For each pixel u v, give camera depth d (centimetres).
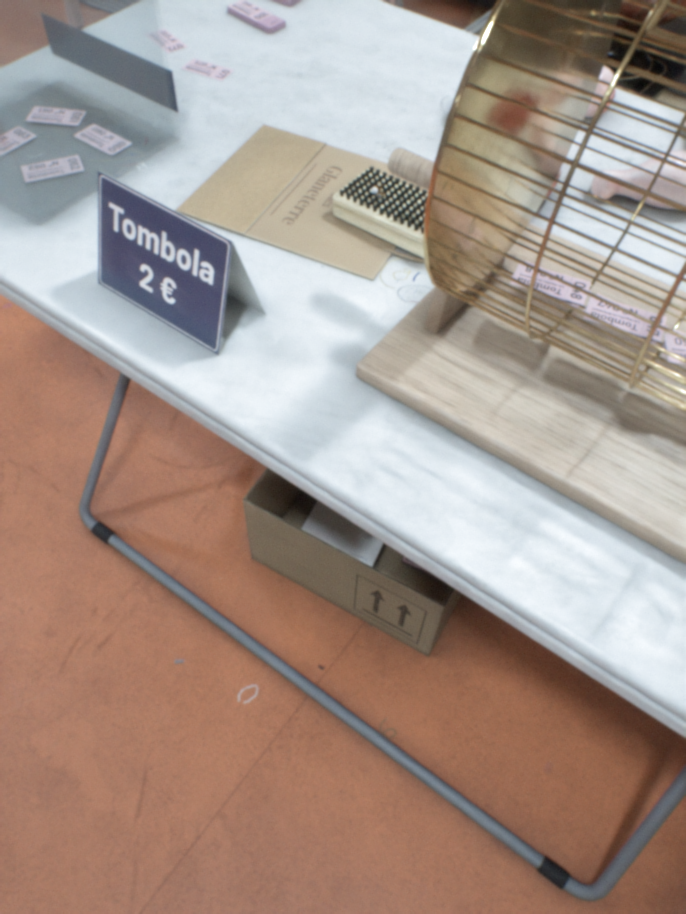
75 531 137.7
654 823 97.6
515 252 70.5
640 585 52.4
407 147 83.5
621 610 51.3
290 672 121.1
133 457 147.7
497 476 57.5
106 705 119.4
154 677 122.3
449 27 100.6
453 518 55.2
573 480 55.3
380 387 61.6
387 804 112.0
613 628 50.5
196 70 91.8
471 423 58.2
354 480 56.9
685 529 53.1
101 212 64.2
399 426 60.1
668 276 71.9
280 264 71.2
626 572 53.0
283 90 89.8
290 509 141.2
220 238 57.9
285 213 75.5
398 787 113.5
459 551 53.6
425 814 111.4
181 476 145.4
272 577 133.3
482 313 65.5
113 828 109.1
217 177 78.5
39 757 114.5
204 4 102.3
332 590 126.1
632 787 114.4
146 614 128.6
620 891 106.2
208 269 60.1
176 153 81.4
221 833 109.1
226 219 74.4
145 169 79.5
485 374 61.3
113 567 133.6
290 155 81.3
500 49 42.6
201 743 116.4
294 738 117.2
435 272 51.0
